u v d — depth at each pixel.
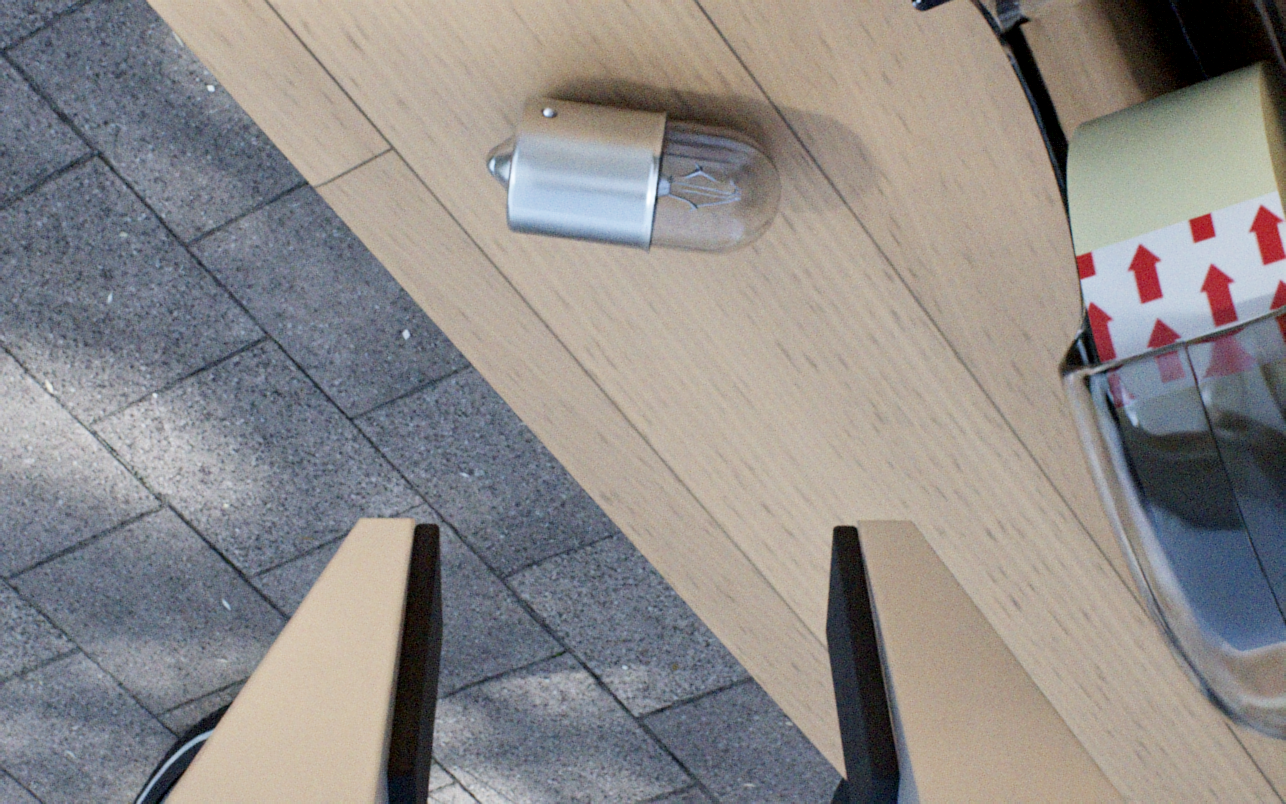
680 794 1.695
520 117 0.254
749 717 1.627
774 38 0.254
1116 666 0.315
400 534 0.187
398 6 0.258
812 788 1.671
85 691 1.705
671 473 0.301
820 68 0.256
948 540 0.303
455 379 1.445
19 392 1.503
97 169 1.368
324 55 0.263
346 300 1.412
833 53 0.254
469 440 1.479
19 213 1.399
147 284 1.424
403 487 1.515
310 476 1.520
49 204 1.391
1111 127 0.219
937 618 0.175
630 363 0.289
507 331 0.288
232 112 1.327
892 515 0.301
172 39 1.297
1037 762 0.158
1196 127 0.211
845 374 0.286
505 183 0.258
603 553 1.533
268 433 1.498
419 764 0.167
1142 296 0.204
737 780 1.676
